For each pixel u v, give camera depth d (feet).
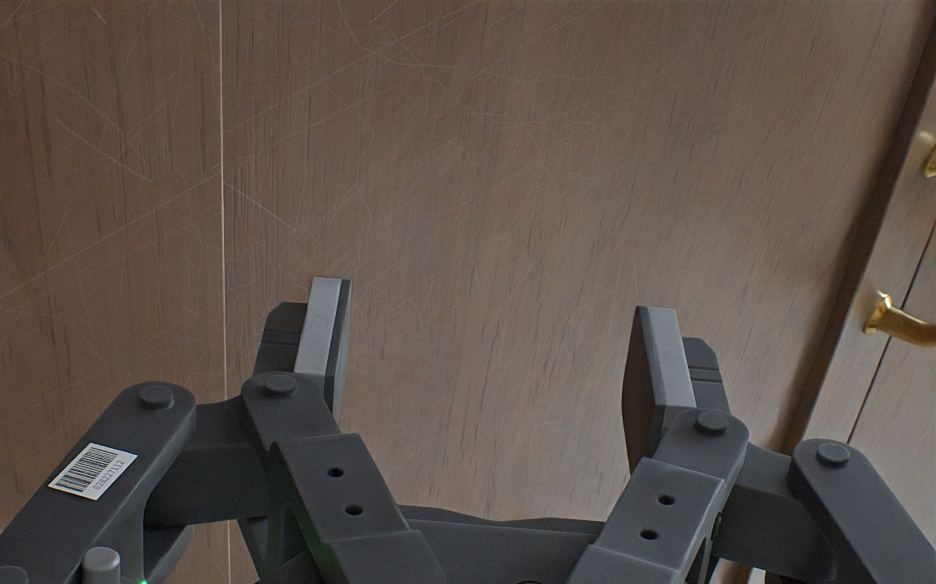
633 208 1.555
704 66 1.501
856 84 1.860
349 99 1.084
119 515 0.704
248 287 1.115
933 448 3.639
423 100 1.156
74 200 0.884
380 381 1.346
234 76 0.975
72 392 0.979
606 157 1.445
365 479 0.712
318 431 0.773
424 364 1.392
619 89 1.390
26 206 0.856
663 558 0.681
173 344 1.035
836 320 2.316
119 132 0.882
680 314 1.823
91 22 0.818
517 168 1.325
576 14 1.259
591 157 1.421
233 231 1.064
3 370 0.916
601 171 1.453
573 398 1.709
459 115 1.207
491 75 1.210
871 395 2.701
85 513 0.696
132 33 0.846
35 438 0.975
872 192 2.148
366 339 1.287
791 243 1.996
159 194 0.939
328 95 1.062
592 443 1.833
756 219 1.846
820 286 2.200
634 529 0.697
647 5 1.343
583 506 1.932
